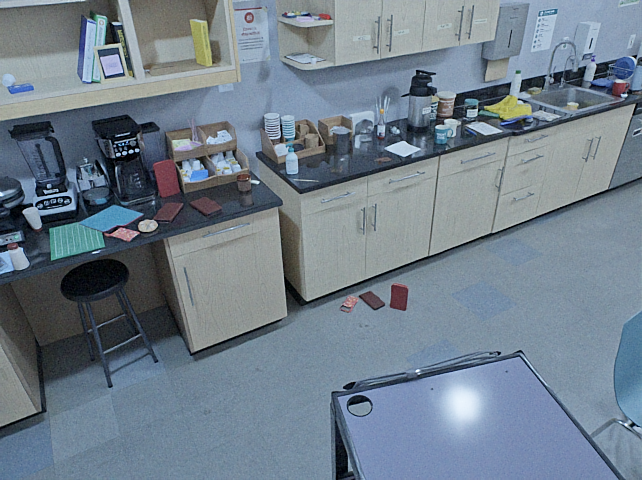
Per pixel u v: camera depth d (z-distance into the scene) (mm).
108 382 2653
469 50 3529
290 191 2765
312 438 2375
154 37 2465
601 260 3545
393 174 2926
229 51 2391
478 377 1318
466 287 3323
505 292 3268
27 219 2256
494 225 3662
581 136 3672
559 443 1147
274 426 2437
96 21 2092
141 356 2862
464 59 3545
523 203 3713
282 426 2436
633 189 4453
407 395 1274
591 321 3012
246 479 2207
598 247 3685
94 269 2542
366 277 3248
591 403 2503
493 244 3756
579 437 1159
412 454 1132
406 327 3010
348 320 3077
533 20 3699
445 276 3433
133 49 2170
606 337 2894
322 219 2818
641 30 4406
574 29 3967
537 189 3716
